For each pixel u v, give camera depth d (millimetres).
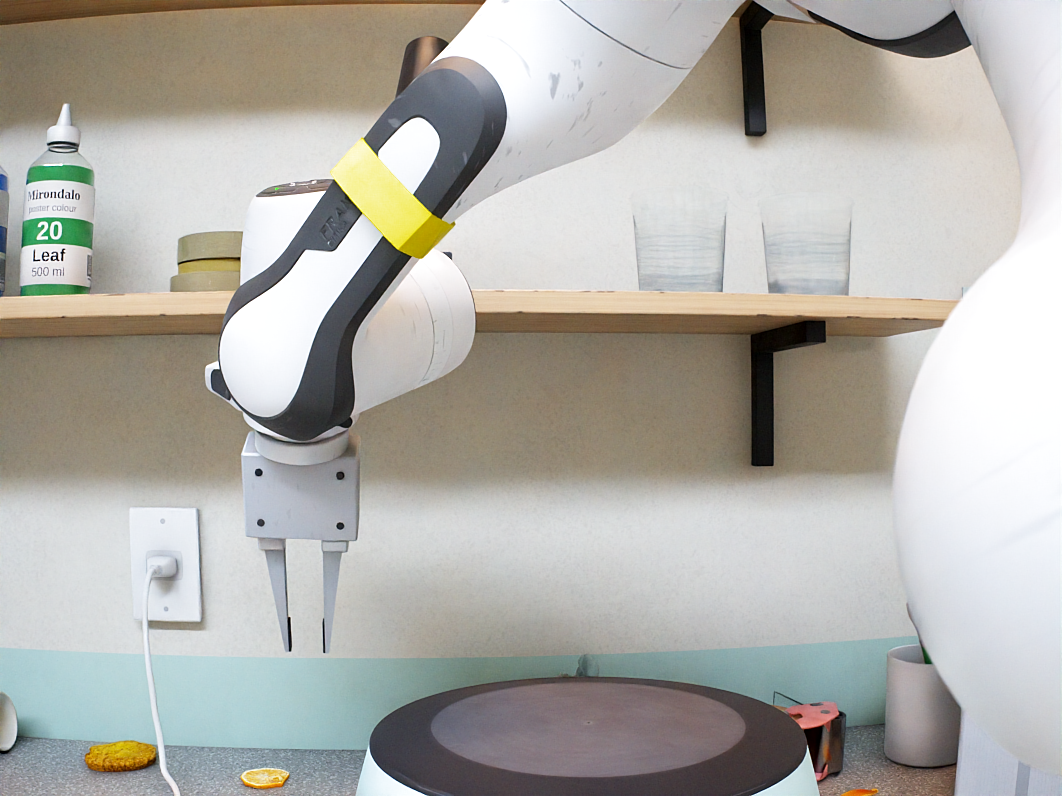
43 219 860
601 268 1052
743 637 1065
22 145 994
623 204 1054
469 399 1039
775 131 1070
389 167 497
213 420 1014
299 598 1022
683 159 1060
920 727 916
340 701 1025
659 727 666
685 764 589
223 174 1015
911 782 882
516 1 477
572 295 840
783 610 1069
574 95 481
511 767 589
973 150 1093
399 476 1032
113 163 1004
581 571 1049
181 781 896
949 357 163
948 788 857
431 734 653
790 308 858
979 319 159
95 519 1002
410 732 663
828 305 861
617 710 709
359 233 513
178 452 1011
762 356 1042
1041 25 220
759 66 1043
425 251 519
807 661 1072
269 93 1019
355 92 1028
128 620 1005
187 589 995
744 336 1066
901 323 907
